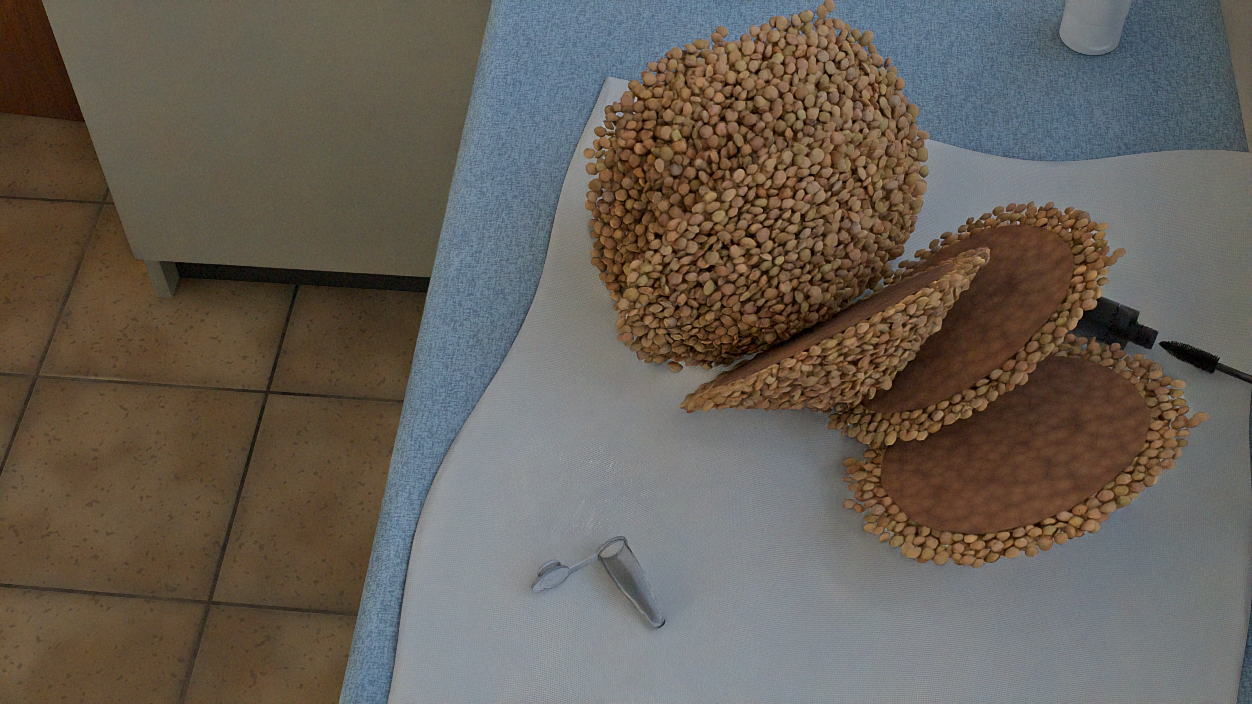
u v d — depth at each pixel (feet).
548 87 2.594
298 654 5.163
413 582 2.055
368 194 5.420
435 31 4.851
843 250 2.040
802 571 2.054
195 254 5.737
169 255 5.754
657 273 1.992
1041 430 2.032
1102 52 2.614
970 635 1.998
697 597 2.035
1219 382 2.221
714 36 2.339
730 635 2.003
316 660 5.149
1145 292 2.320
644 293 2.010
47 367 5.865
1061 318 1.970
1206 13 2.677
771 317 2.096
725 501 2.122
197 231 5.642
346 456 5.613
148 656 5.166
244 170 5.386
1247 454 2.149
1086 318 2.226
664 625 2.012
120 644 5.193
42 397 5.785
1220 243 2.371
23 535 5.442
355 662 2.004
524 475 2.151
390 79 5.016
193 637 5.204
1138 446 1.944
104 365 5.866
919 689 1.955
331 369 5.838
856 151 1.978
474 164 2.496
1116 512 2.102
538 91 2.589
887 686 1.960
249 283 6.085
